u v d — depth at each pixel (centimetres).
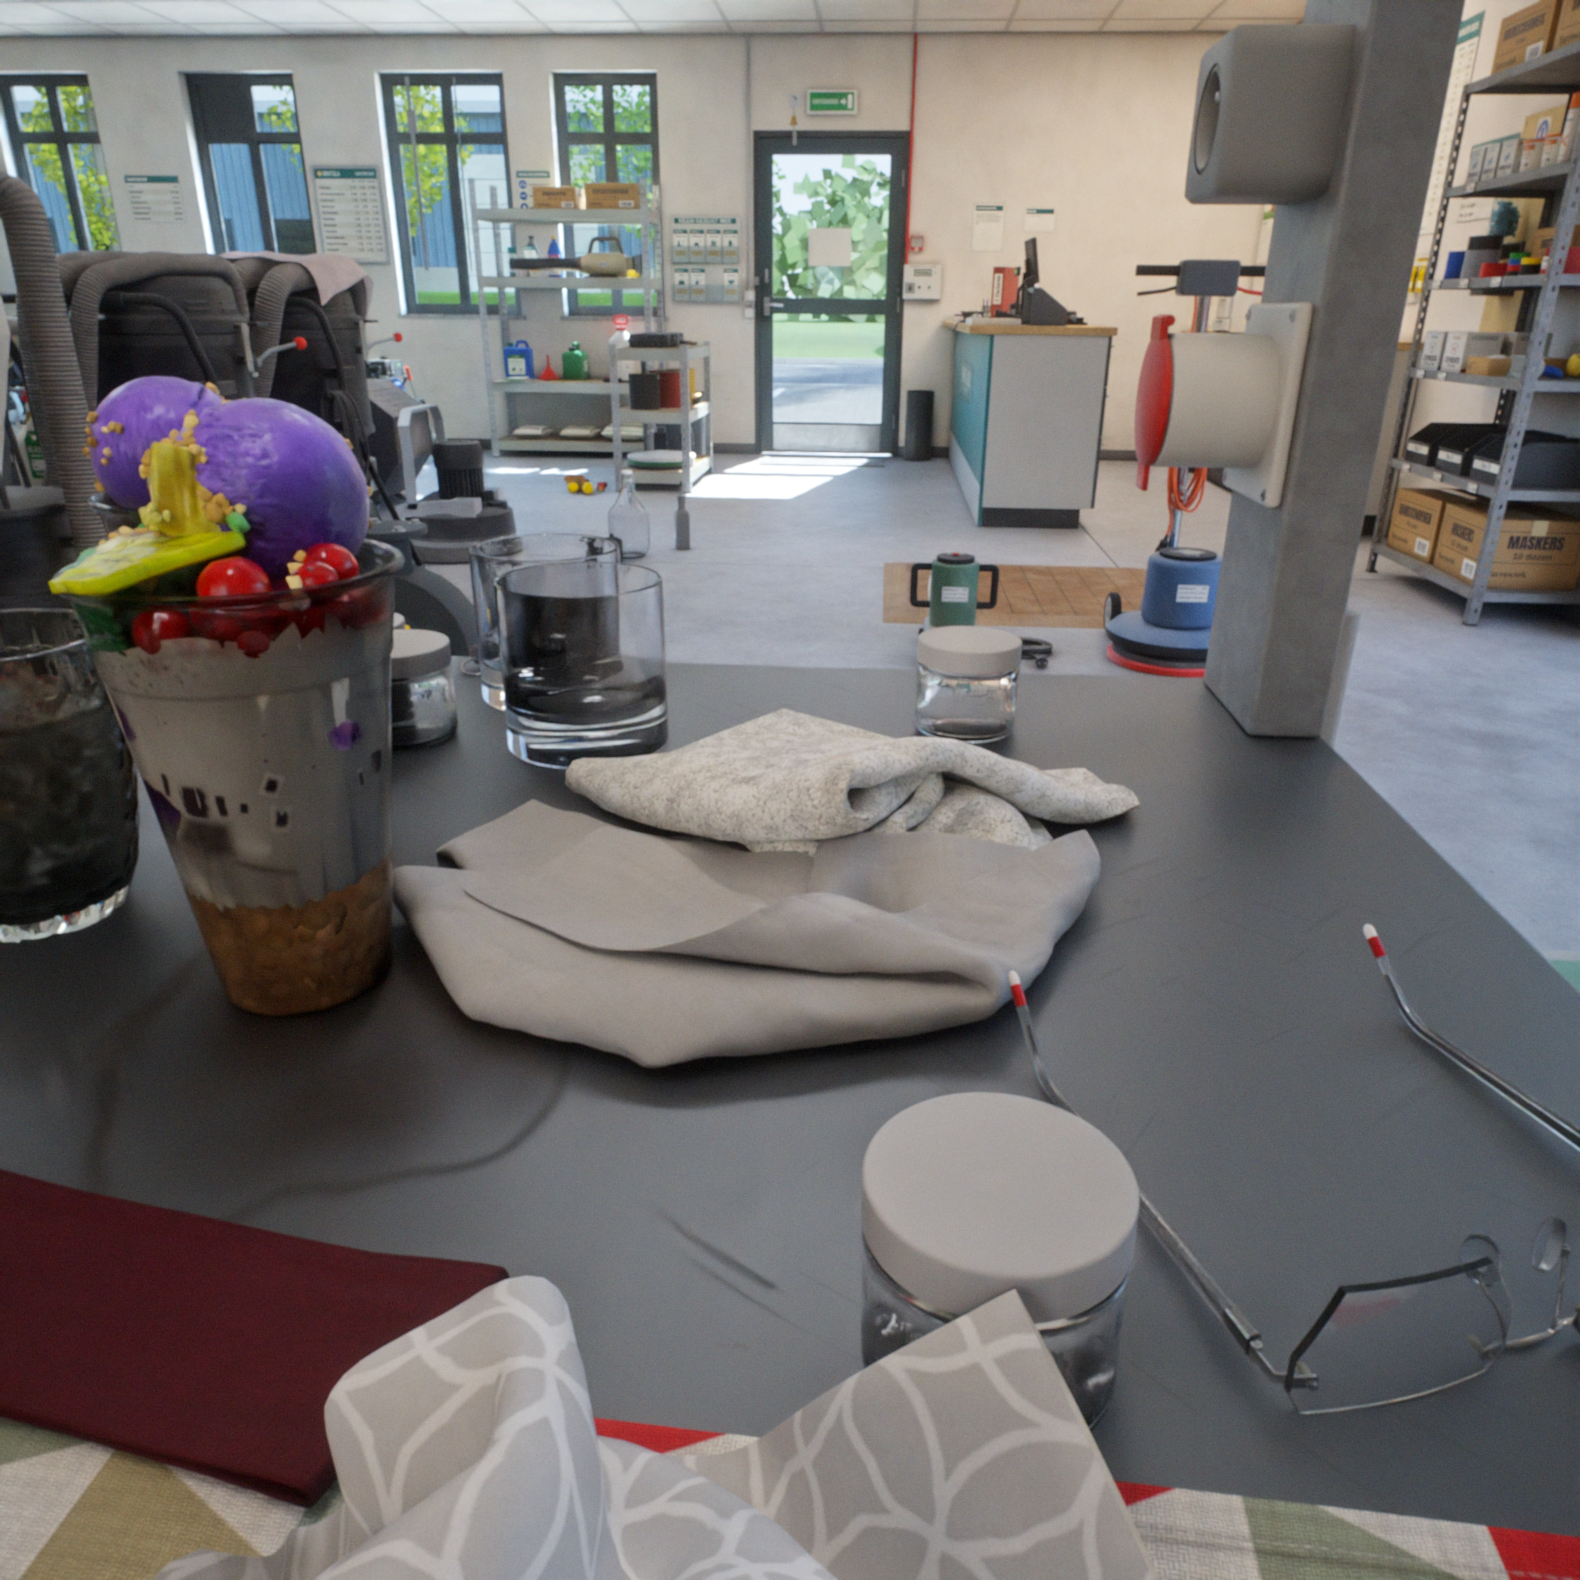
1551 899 217.5
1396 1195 30.3
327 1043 36.0
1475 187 414.4
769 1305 26.7
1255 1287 27.4
